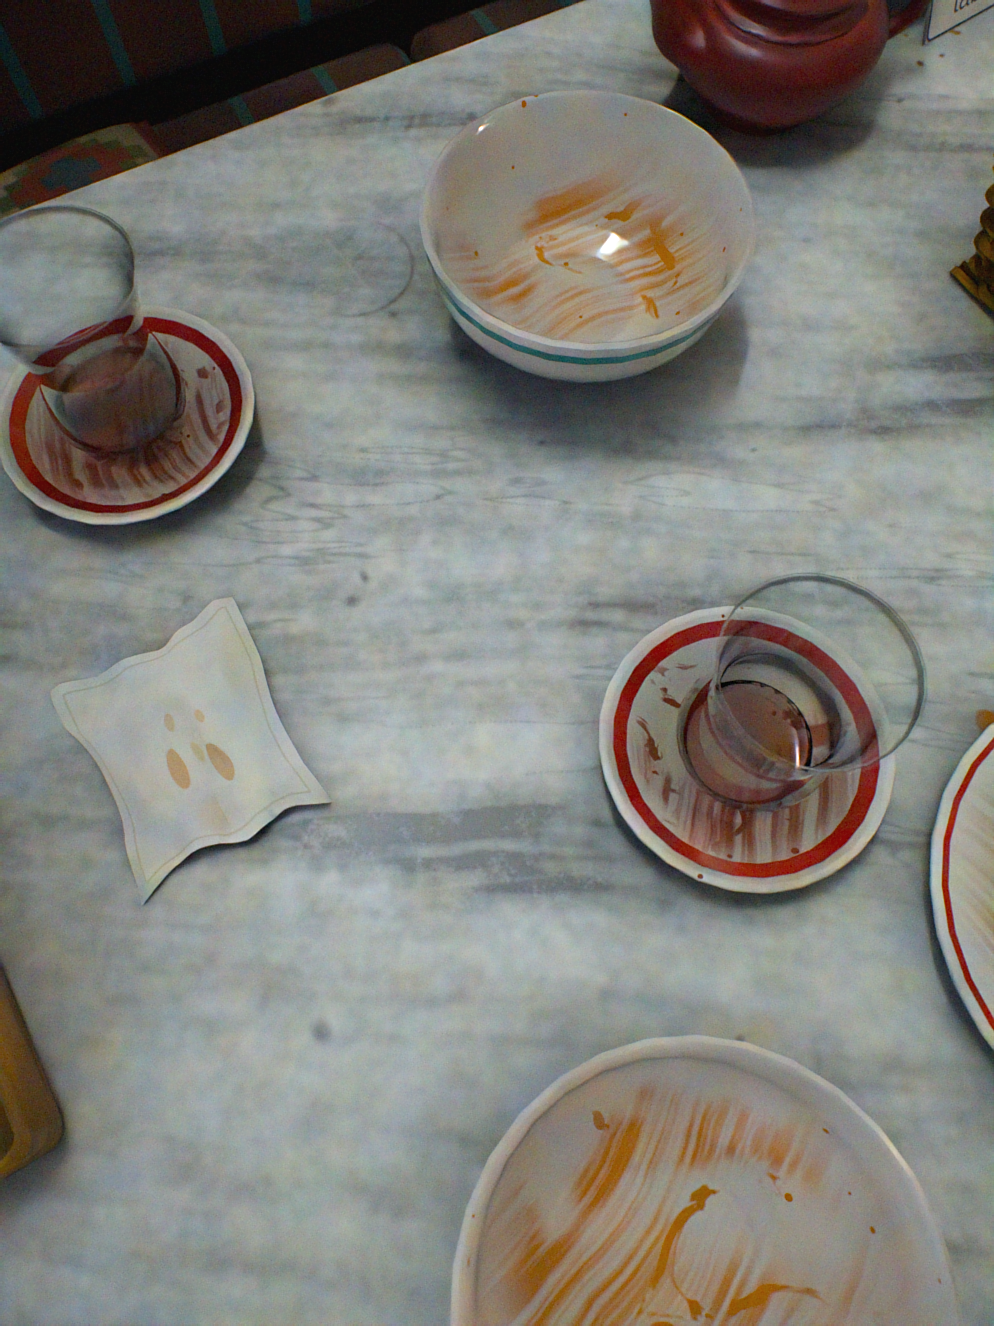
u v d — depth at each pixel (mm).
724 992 332
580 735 365
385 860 349
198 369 413
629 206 432
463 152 401
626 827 353
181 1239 306
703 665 366
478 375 424
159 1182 312
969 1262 303
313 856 350
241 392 401
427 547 394
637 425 414
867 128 476
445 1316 298
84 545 395
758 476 405
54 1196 311
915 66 491
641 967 335
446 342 430
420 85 487
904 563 390
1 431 393
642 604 384
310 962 336
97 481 398
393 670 375
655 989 333
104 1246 305
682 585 387
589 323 425
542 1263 293
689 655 364
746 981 333
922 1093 320
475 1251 267
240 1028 329
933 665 375
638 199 430
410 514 399
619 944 338
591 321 425
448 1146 315
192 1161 314
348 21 974
